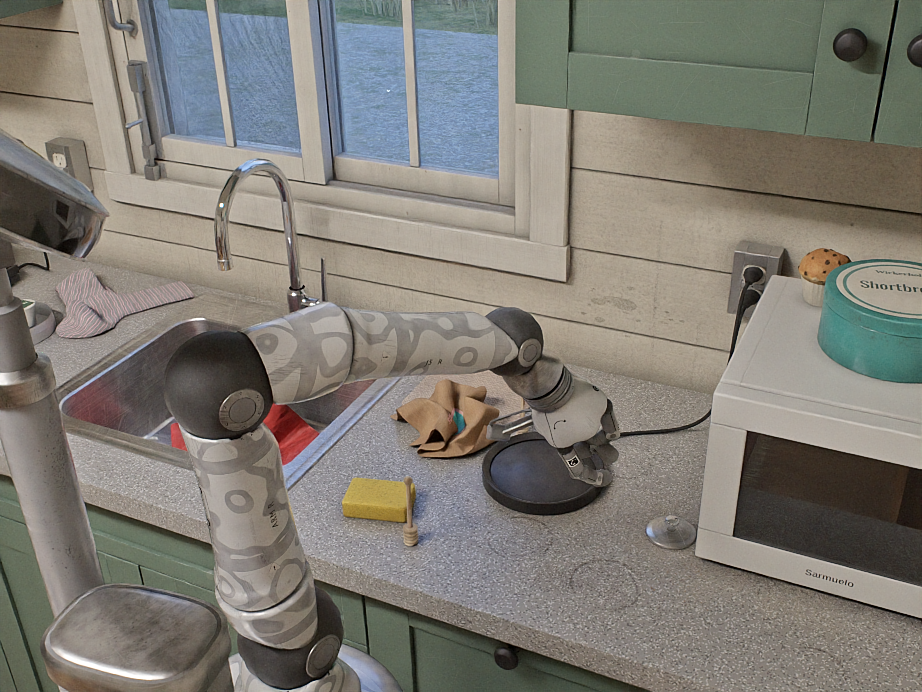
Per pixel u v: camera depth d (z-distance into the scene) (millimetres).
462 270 1841
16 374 829
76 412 1771
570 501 1433
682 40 1171
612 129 1592
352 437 1622
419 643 1437
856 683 1165
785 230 1547
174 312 2009
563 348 1822
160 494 1504
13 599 1900
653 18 1174
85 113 2072
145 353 1905
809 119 1142
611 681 1292
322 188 1893
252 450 891
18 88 2122
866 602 1253
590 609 1277
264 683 1081
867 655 1201
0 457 1604
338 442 1610
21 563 1826
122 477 1543
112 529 1647
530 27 1235
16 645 1964
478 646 1373
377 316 951
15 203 659
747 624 1249
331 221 1896
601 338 1778
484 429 1576
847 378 1229
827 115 1132
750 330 1339
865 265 1312
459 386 1678
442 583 1325
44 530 902
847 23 1080
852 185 1471
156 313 2015
